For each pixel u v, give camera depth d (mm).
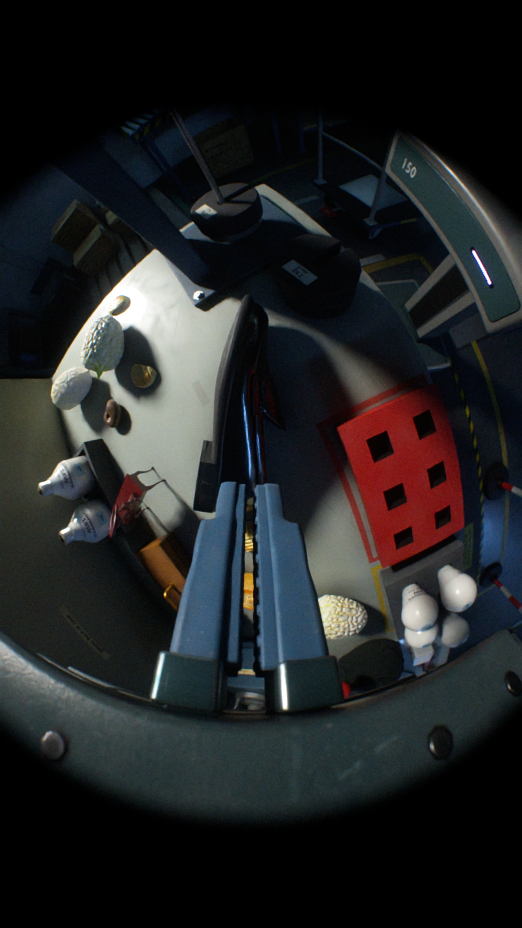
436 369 578
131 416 335
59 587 260
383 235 584
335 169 439
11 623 136
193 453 317
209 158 440
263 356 199
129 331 299
